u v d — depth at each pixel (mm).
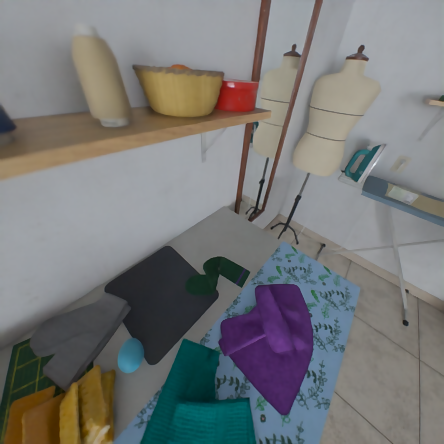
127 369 381
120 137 236
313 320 531
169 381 402
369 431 863
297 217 1926
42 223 370
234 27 488
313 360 455
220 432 341
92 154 220
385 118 1104
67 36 274
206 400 371
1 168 167
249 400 382
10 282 375
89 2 273
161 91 303
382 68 1012
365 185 1134
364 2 936
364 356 1113
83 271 500
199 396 377
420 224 1232
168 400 378
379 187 1128
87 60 211
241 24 499
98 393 353
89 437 308
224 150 724
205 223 830
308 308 558
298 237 1910
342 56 1102
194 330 490
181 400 361
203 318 516
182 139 541
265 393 399
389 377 1036
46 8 245
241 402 378
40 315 462
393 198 1030
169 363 431
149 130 266
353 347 1149
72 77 301
